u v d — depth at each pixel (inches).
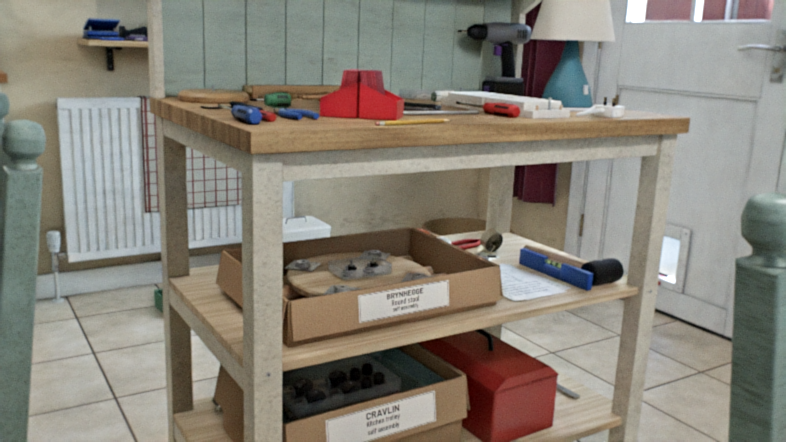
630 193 114.93
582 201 123.01
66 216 103.66
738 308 20.27
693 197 105.21
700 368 92.36
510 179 80.56
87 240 106.16
